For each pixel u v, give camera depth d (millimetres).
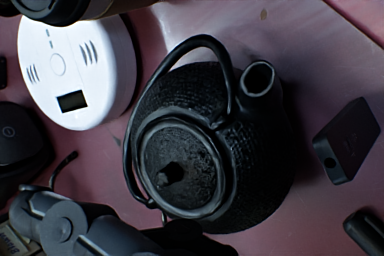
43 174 450
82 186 419
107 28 298
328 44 247
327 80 254
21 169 388
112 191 396
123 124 361
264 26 265
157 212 370
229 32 280
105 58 298
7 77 433
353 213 264
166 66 262
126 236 119
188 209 239
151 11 309
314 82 259
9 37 411
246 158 216
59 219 123
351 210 270
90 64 307
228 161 217
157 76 268
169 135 228
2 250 451
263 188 223
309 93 262
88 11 223
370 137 223
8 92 440
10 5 361
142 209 380
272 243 312
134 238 119
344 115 206
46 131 424
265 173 220
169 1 298
